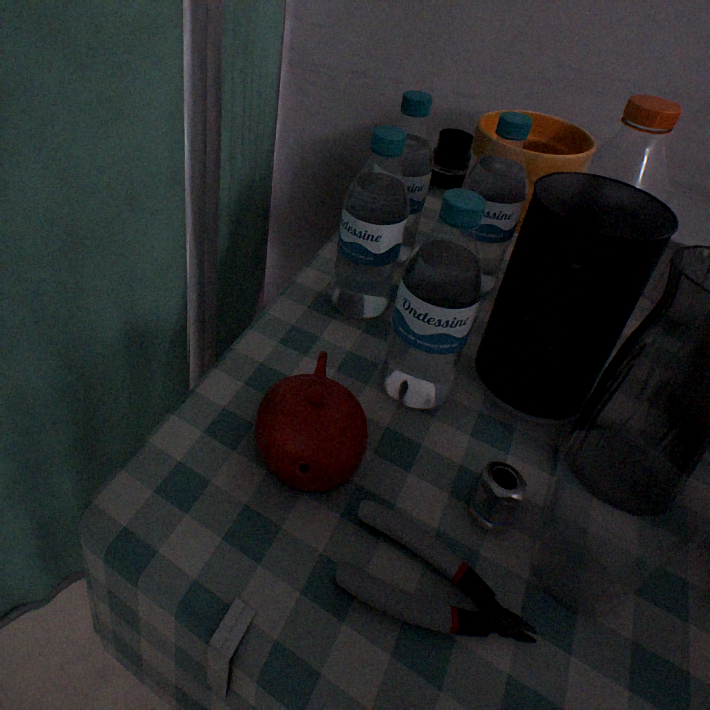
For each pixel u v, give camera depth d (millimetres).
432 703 344
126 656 471
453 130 865
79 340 616
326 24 1033
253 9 742
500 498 409
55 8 448
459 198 440
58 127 494
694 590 404
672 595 400
